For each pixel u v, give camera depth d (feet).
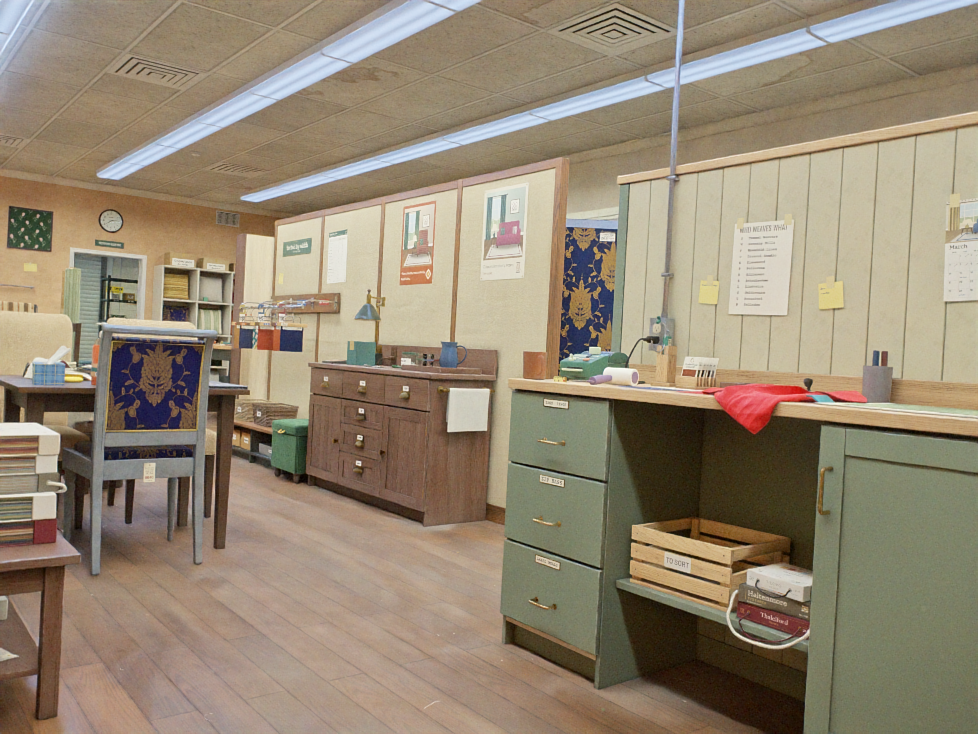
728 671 8.686
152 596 10.243
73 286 24.855
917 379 7.276
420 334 18.002
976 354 6.906
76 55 19.993
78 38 18.823
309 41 18.254
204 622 9.406
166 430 11.567
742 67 17.725
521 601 8.919
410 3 15.427
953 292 7.048
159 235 39.007
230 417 12.697
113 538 13.026
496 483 15.776
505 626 9.209
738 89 19.943
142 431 11.378
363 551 13.032
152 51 19.429
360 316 17.553
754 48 16.645
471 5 15.906
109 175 33.669
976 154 6.959
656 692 8.092
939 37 16.258
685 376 8.499
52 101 24.138
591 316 15.875
